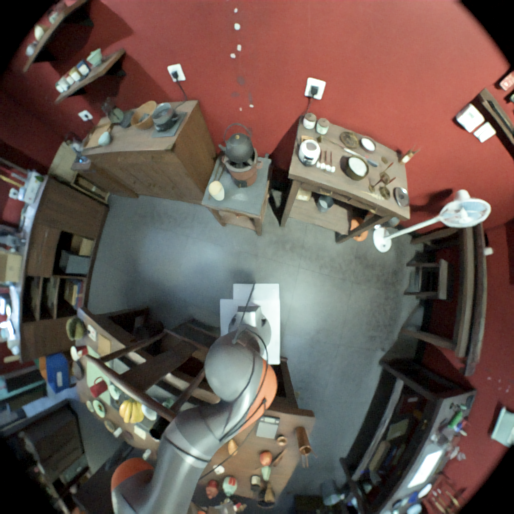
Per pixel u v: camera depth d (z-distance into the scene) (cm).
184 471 17.5
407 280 131.8
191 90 65.1
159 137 68.4
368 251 138.5
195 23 32.0
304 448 46.8
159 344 135.0
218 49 43.3
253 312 62.6
